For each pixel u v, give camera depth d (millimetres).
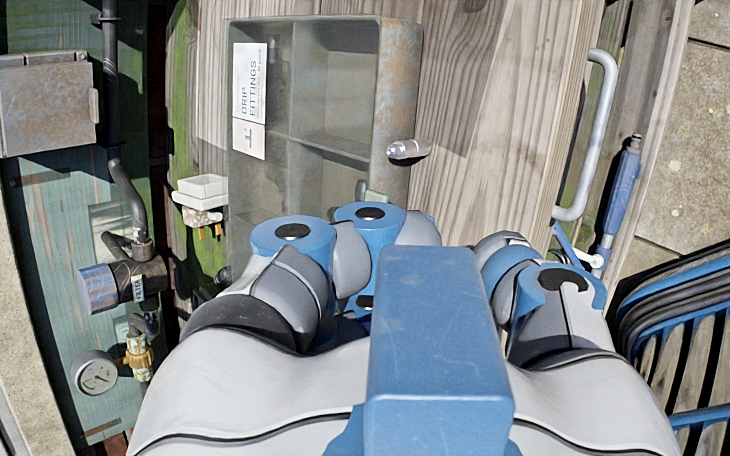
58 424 620
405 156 294
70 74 421
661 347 717
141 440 73
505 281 141
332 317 143
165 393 75
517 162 271
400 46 280
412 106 307
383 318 53
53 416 609
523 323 128
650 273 995
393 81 286
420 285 59
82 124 451
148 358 655
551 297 121
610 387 75
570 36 229
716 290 726
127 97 560
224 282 549
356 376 70
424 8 292
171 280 738
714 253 821
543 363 89
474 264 64
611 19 668
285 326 97
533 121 257
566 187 802
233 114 389
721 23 757
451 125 297
